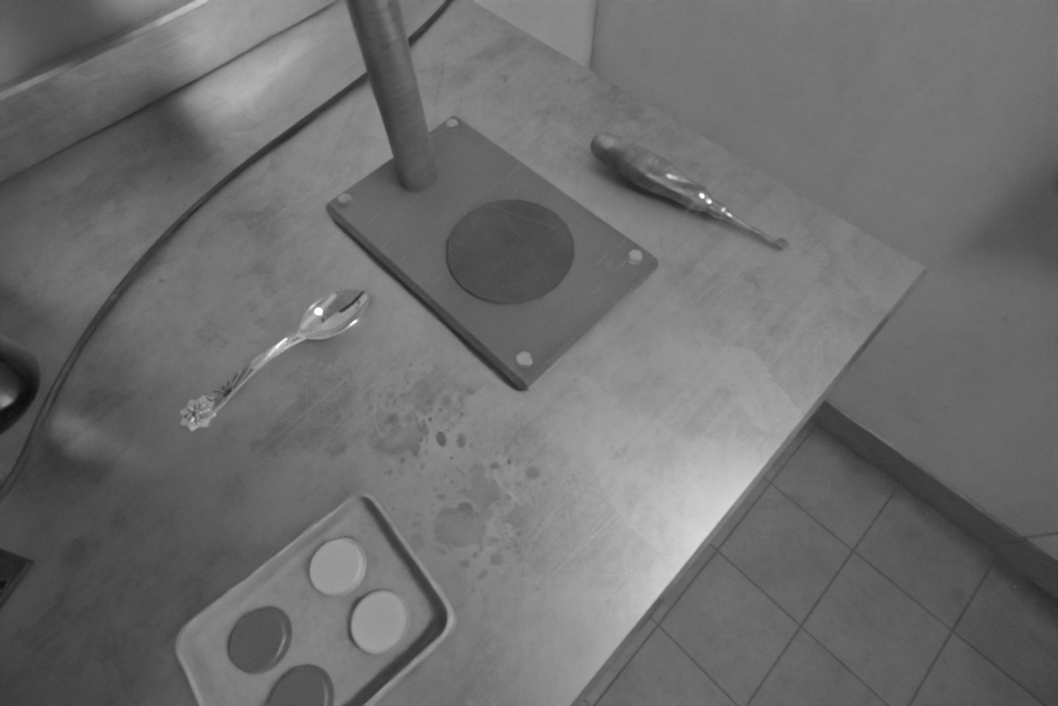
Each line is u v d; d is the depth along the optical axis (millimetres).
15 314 437
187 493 365
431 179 456
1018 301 780
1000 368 867
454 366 400
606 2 952
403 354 407
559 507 351
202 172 501
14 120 481
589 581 331
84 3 481
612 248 426
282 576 336
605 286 410
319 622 324
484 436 375
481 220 440
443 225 443
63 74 484
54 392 398
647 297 421
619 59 1013
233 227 469
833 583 1131
